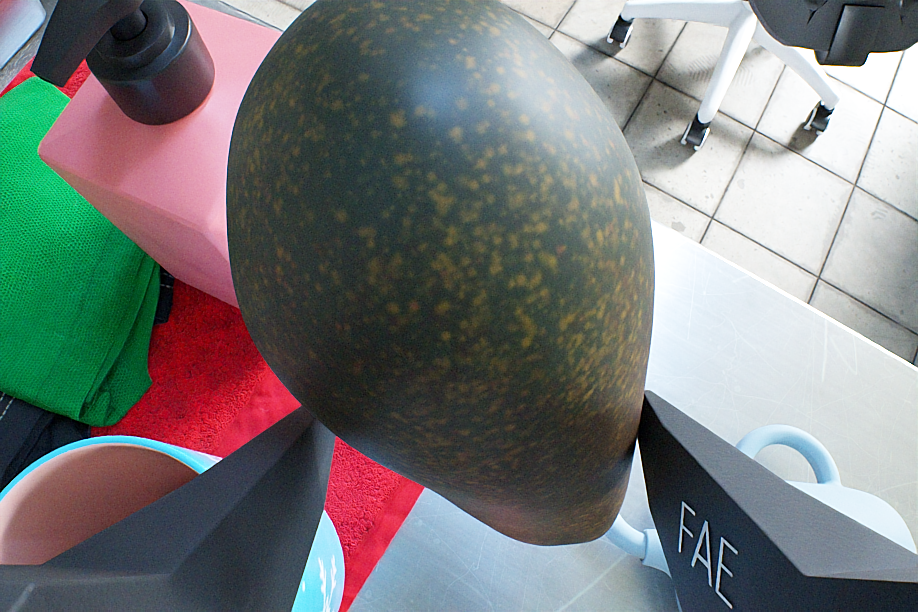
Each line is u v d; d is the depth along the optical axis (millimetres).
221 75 212
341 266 70
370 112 68
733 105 1430
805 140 1405
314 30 75
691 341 327
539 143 70
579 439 90
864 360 325
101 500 231
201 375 315
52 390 287
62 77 162
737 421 315
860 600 59
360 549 290
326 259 71
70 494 209
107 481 224
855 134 1414
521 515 111
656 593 290
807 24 966
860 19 946
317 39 73
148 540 76
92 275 308
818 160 1390
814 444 278
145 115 197
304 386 84
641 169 1374
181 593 72
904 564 69
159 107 195
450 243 68
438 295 69
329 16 75
